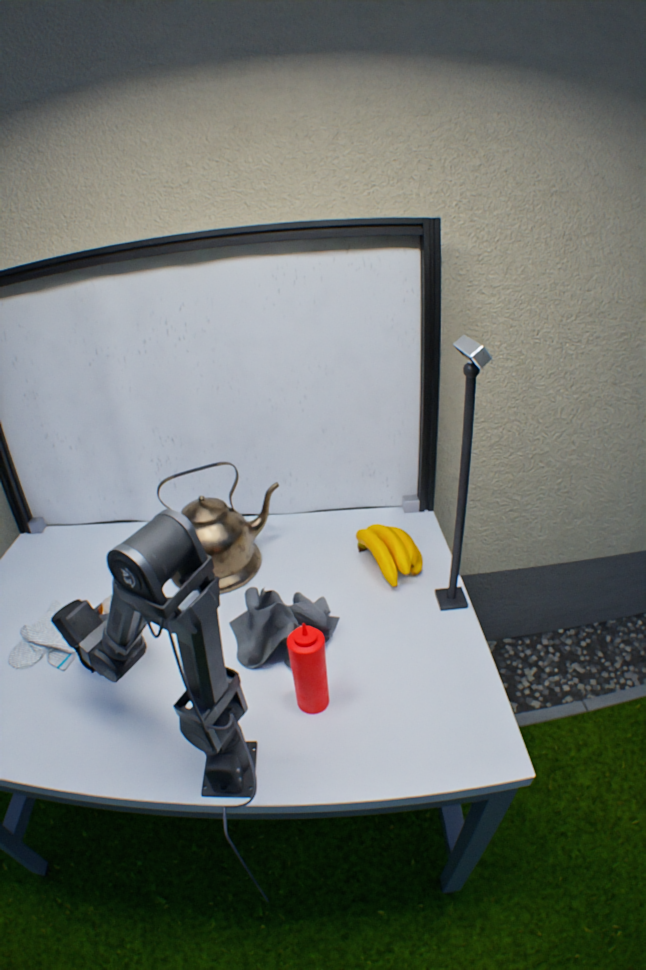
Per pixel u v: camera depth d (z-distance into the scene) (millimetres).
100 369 1116
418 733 704
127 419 1178
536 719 1406
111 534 1265
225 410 1189
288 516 1308
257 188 1021
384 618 945
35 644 866
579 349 1238
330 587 1040
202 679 524
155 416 1185
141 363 1120
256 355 1120
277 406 1180
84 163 950
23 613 976
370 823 1162
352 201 1047
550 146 980
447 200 1051
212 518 1015
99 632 645
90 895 922
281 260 1022
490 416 1323
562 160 997
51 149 920
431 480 1242
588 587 1661
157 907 922
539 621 1723
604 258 1118
